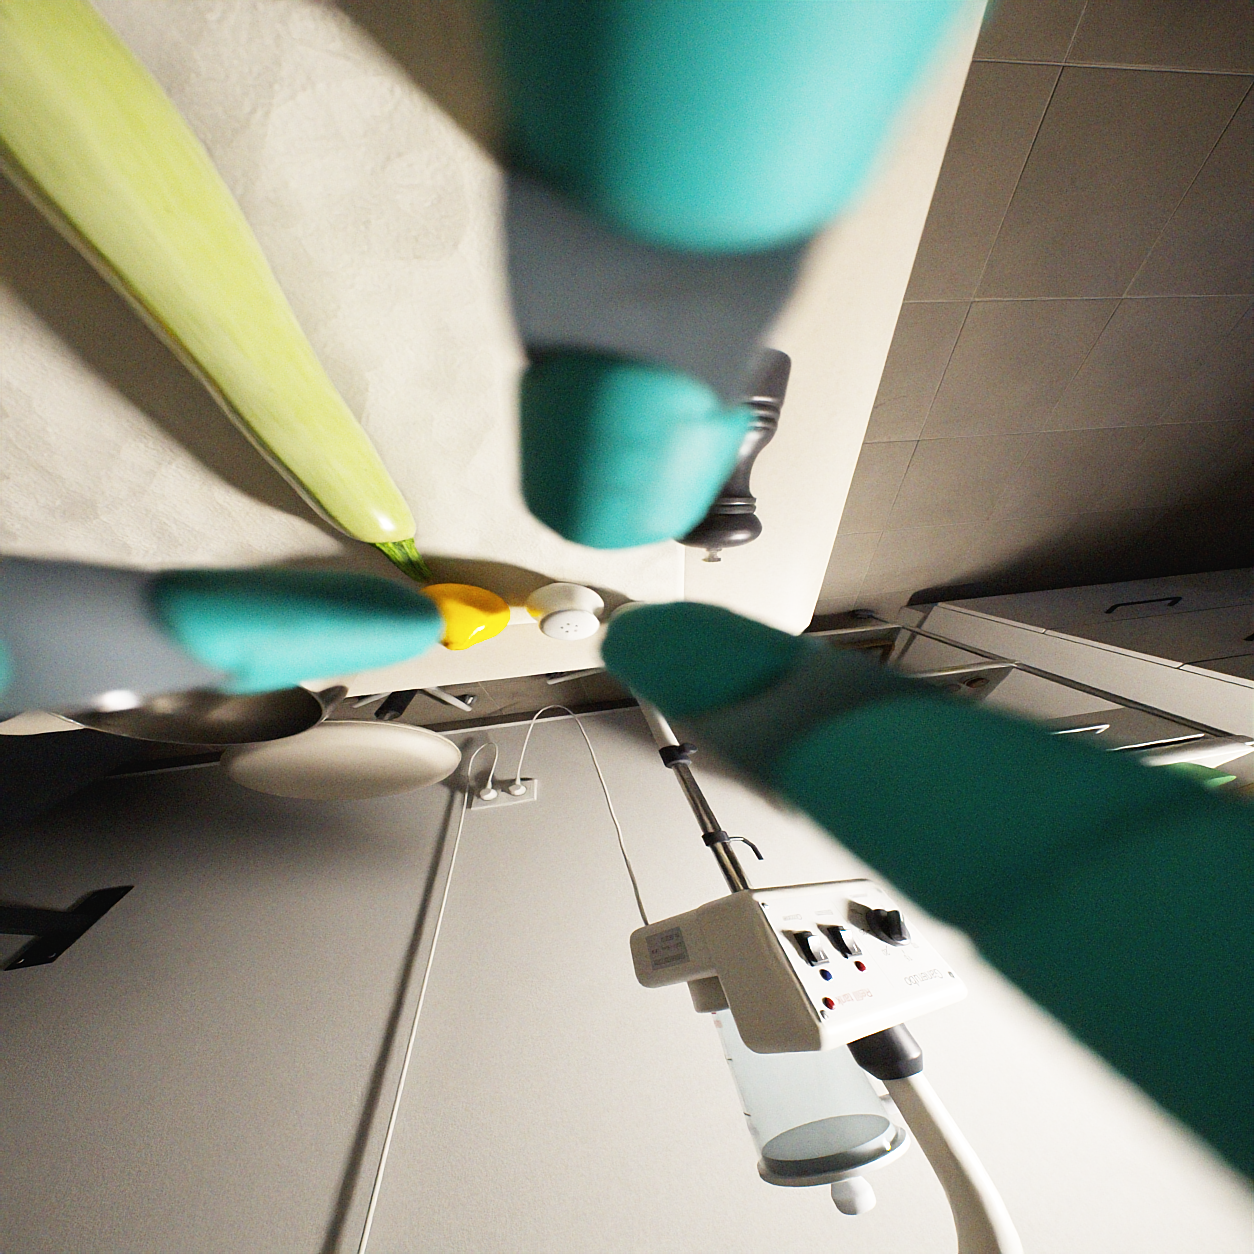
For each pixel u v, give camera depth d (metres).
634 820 0.856
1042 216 0.582
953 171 0.533
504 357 0.167
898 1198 0.384
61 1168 0.440
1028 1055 0.471
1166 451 0.940
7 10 0.080
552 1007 0.549
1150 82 0.501
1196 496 1.069
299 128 0.118
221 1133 0.457
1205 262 0.660
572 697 1.310
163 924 0.705
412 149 0.124
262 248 0.135
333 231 0.134
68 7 0.084
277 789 0.658
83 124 0.091
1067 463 0.921
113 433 0.166
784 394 0.166
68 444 0.166
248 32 0.106
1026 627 0.893
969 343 0.695
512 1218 0.388
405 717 1.248
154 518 0.193
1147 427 0.882
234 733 0.207
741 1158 0.413
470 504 0.212
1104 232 0.608
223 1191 0.417
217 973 0.621
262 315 0.126
